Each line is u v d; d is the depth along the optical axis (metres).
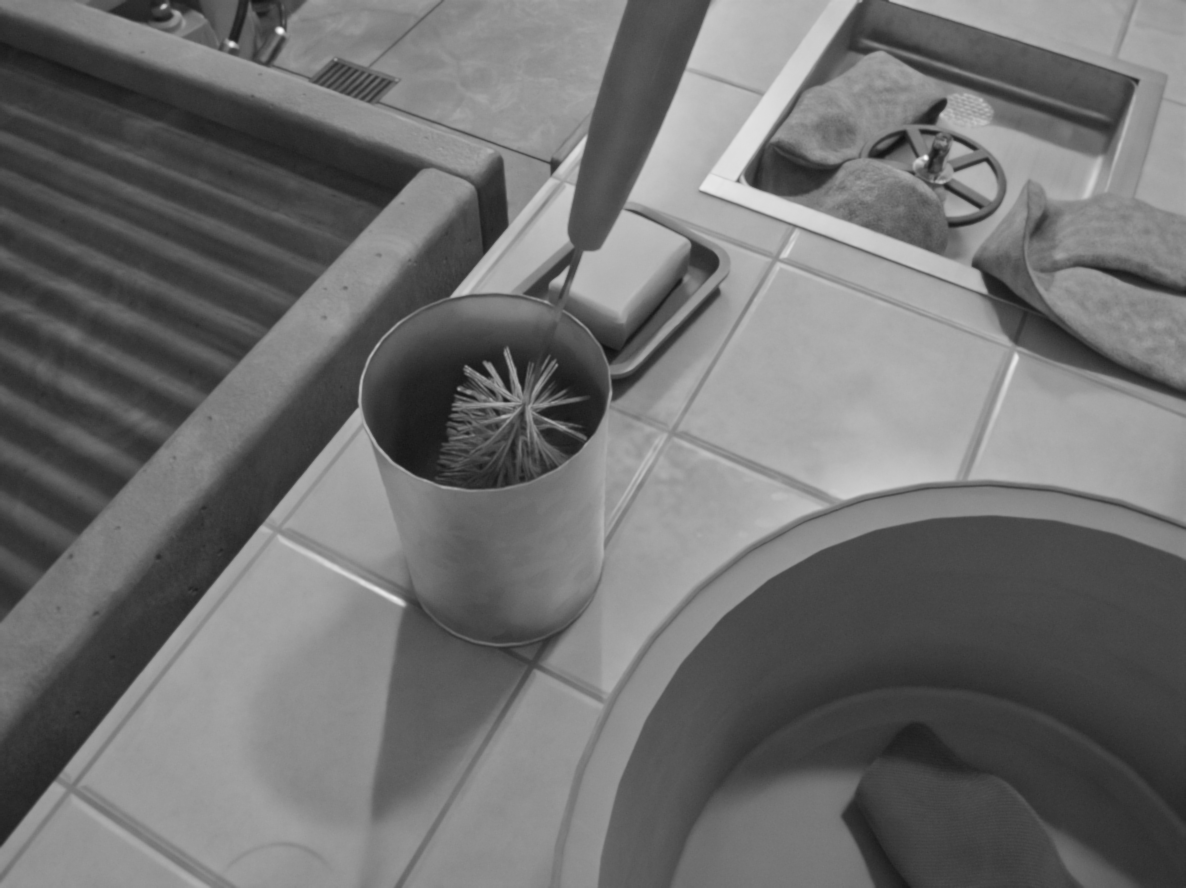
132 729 0.445
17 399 0.647
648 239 0.577
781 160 0.704
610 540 0.503
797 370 0.566
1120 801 0.427
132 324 0.660
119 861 0.413
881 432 0.542
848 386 0.560
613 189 0.279
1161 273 0.600
